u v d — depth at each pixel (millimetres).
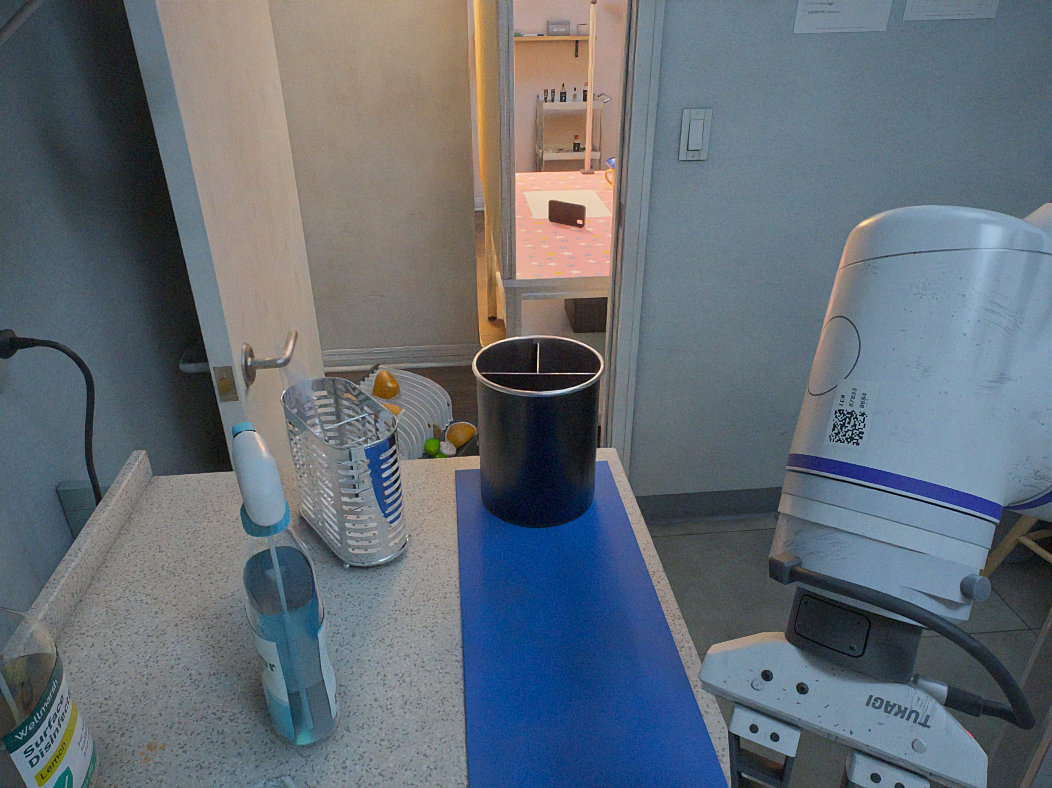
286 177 1627
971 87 1821
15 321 888
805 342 2101
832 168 1876
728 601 2044
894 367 358
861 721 367
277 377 1372
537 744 626
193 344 1190
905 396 354
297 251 1697
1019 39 1782
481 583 793
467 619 748
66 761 558
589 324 3031
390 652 716
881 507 351
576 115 5398
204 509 913
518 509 864
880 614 353
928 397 350
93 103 1120
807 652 376
